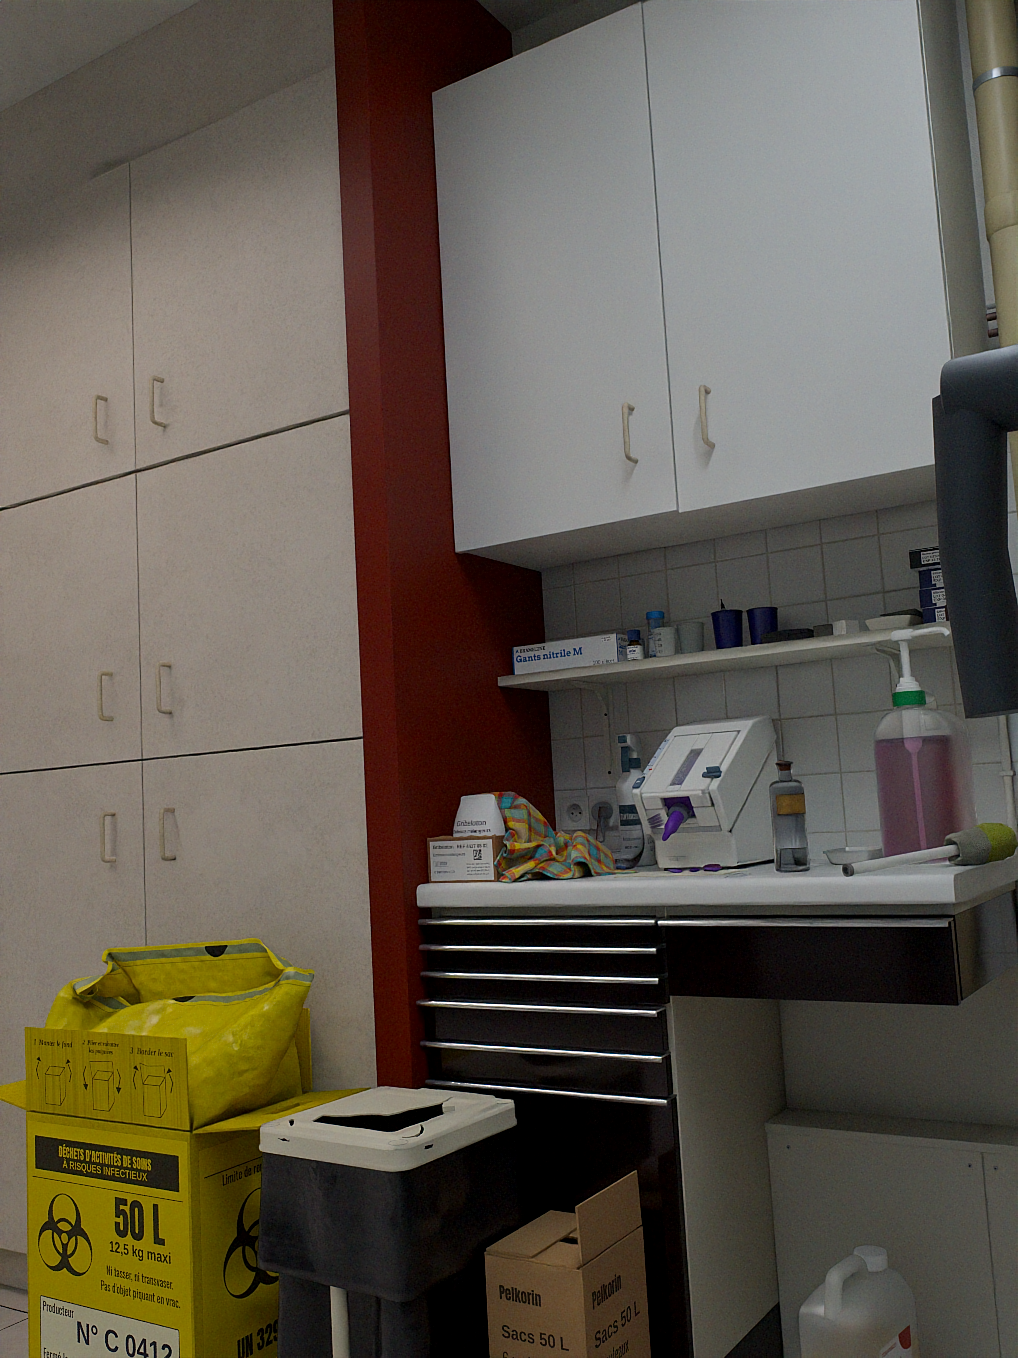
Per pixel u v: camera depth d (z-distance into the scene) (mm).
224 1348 1991
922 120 1953
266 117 2471
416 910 2173
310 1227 1809
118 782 2581
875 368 1968
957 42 2247
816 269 2031
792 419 2037
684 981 1915
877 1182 2095
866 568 2289
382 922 2168
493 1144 1889
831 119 2034
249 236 2476
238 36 2574
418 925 2173
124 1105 2061
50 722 2711
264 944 2333
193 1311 1948
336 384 2326
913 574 2243
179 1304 1965
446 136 2465
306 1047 2236
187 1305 1955
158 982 2300
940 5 2142
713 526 2312
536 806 2548
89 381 2714
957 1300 2015
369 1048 2184
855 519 2307
